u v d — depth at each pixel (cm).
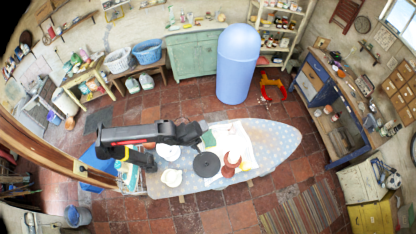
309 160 182.7
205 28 142.1
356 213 137.5
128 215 128.2
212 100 205.2
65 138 147.9
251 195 157.4
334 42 160.6
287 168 175.0
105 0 70.2
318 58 145.0
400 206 86.2
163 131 44.1
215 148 82.6
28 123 88.7
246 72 155.5
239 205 151.2
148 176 71.2
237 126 90.0
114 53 148.0
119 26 122.6
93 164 116.2
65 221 83.6
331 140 176.0
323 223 147.1
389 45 81.2
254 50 130.9
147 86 196.9
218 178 75.9
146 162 59.7
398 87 82.4
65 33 75.3
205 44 163.6
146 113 185.4
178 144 51.8
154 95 199.6
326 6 139.6
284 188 164.0
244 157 82.3
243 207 150.7
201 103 201.4
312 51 149.9
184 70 192.2
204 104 200.9
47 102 108.7
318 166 180.3
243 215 146.9
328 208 156.0
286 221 146.8
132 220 126.9
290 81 243.7
